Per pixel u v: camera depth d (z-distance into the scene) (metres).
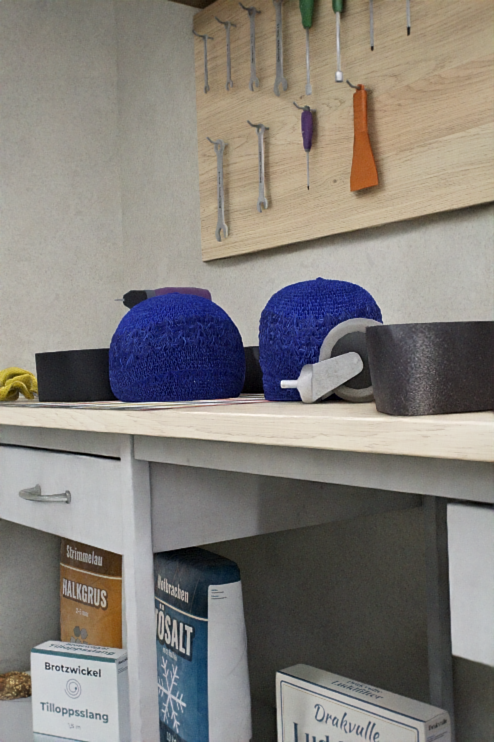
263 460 0.963
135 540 1.190
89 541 1.308
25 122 2.318
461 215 1.528
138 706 1.192
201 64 2.090
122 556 1.868
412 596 1.648
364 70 1.662
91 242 2.424
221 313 1.341
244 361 1.374
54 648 1.726
